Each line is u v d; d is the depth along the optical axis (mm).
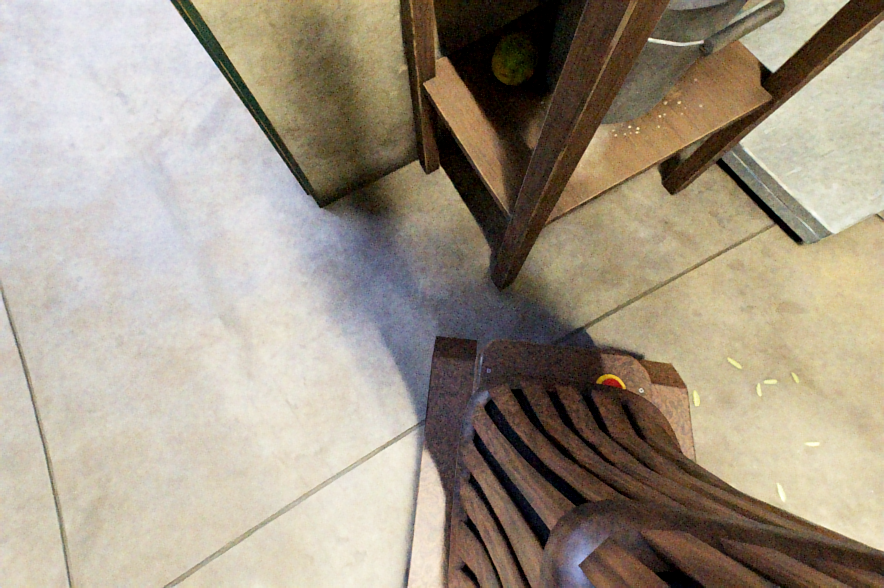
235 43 597
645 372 693
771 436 848
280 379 908
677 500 323
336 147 869
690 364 890
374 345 922
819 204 893
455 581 591
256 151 1082
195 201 1044
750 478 828
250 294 968
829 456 837
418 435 863
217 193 1049
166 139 1098
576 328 918
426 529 697
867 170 912
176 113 1120
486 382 671
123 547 831
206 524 834
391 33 707
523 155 710
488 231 995
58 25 1203
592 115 389
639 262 959
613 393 660
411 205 1023
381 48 721
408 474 843
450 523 698
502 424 603
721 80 735
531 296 943
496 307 938
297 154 830
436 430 740
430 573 680
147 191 1055
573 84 364
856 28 606
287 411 887
